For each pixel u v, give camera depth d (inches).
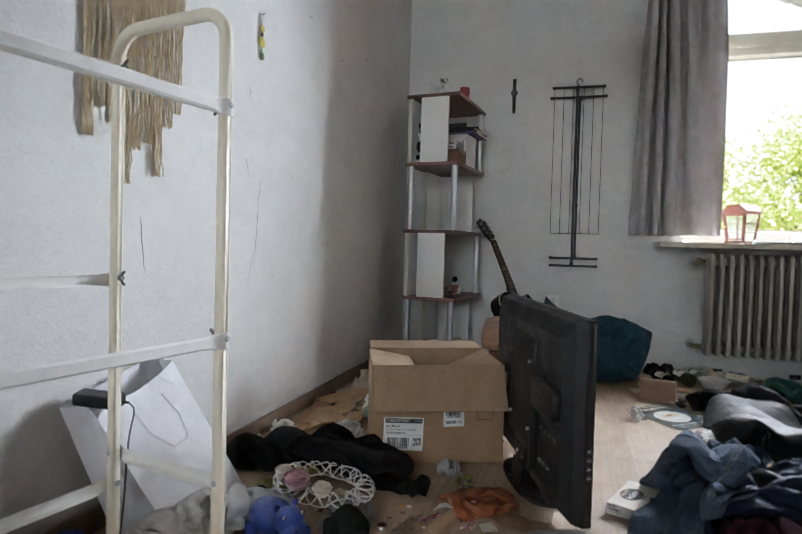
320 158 104.41
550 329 61.91
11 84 47.04
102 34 55.17
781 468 72.43
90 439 53.04
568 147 146.07
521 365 71.16
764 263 128.15
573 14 144.99
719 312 130.92
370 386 81.01
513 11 149.18
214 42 72.91
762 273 128.21
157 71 62.67
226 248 41.17
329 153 108.13
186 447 58.31
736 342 130.39
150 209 63.01
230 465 65.49
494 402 74.52
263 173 85.54
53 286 42.77
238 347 80.81
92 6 53.93
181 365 69.04
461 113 145.08
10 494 48.31
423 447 76.63
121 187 46.49
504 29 149.93
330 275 110.69
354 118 119.58
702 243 127.71
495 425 77.34
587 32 144.14
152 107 61.65
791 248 122.84
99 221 56.29
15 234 47.87
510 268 150.91
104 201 56.80
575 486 56.34
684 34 136.05
